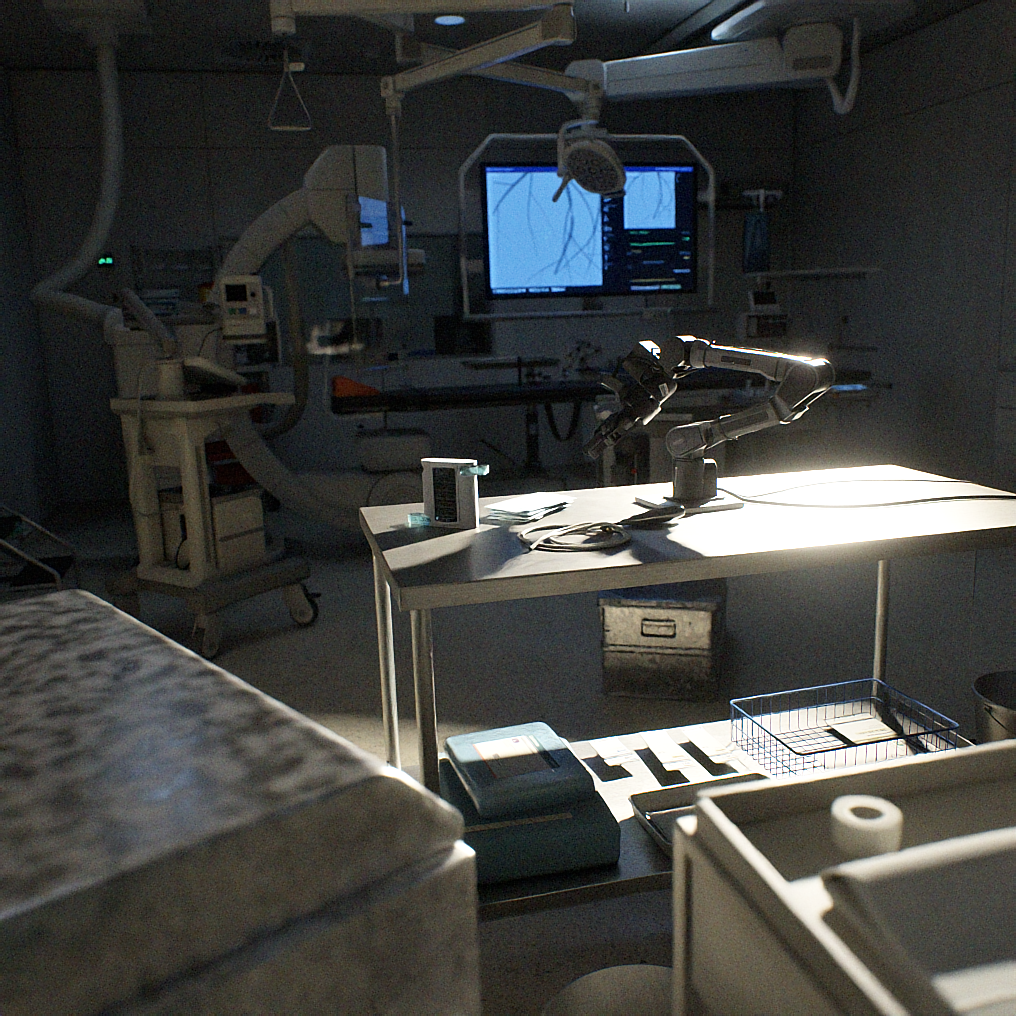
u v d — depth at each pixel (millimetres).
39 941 576
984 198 5823
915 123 6371
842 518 1823
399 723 3161
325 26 5786
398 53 4273
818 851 720
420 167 7165
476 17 5719
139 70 6611
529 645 3849
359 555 5385
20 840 646
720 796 753
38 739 803
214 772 734
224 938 658
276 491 5174
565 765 1889
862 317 7117
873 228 6902
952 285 6158
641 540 1710
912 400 6638
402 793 743
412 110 7078
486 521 1909
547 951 2013
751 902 662
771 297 6460
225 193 6882
